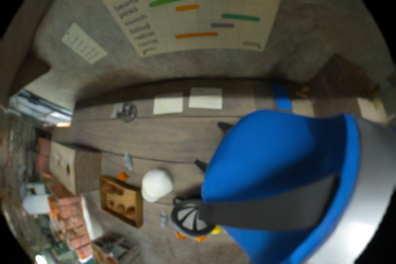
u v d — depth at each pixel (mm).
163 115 387
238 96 361
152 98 413
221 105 361
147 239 950
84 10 98
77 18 107
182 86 404
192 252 843
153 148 364
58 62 209
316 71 241
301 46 183
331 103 197
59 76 283
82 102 516
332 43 110
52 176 1476
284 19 135
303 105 311
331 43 113
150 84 432
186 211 263
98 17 135
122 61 309
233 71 360
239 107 352
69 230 661
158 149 361
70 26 115
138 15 164
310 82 291
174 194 318
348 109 126
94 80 385
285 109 313
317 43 144
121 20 166
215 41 247
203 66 350
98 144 411
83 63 269
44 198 559
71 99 529
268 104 334
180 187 321
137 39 233
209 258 786
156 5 148
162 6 152
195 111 372
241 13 157
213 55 299
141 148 371
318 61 198
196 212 277
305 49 185
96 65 299
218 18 180
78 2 68
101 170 379
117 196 337
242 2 131
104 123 431
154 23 193
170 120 378
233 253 765
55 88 359
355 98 94
